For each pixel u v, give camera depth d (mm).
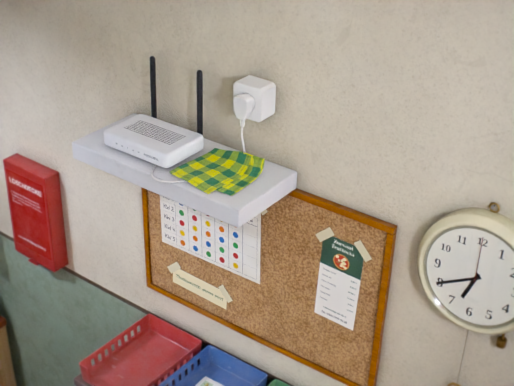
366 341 1749
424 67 1437
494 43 1342
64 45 1997
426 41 1416
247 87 1633
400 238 1608
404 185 1556
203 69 1752
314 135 1640
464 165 1462
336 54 1538
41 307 2536
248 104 1625
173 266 2041
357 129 1573
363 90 1532
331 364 1839
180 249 2000
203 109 1795
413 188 1546
